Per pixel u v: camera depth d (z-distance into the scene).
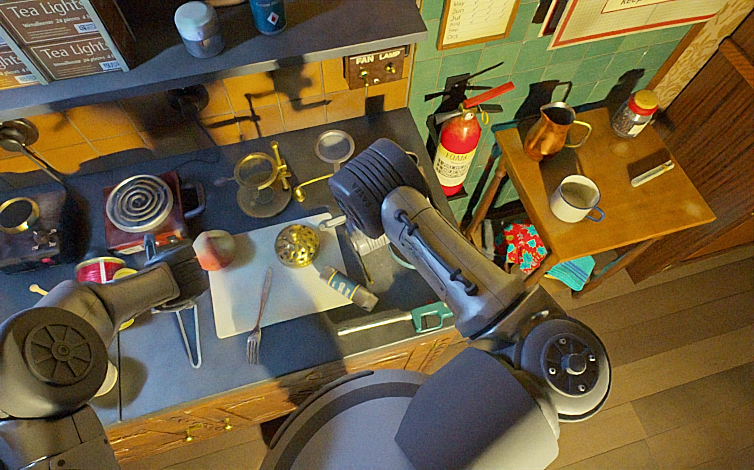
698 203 1.196
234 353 0.848
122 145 0.974
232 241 0.889
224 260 0.879
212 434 1.468
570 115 1.153
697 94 1.393
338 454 0.340
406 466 0.329
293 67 0.916
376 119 1.105
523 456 0.336
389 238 0.470
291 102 1.000
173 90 0.867
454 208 1.753
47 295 0.387
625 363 1.733
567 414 0.362
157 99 0.891
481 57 1.065
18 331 0.319
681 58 1.303
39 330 0.330
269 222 0.973
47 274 0.914
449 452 0.328
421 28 0.745
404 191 0.446
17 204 0.904
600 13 0.915
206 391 0.817
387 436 0.344
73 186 1.008
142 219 0.897
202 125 0.985
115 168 1.031
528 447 0.338
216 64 0.702
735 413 1.657
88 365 0.347
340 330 0.853
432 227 0.430
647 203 1.194
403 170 0.450
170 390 0.817
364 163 0.455
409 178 0.452
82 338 0.356
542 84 1.219
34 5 0.579
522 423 0.339
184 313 0.881
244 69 0.708
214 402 1.022
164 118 0.938
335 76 0.966
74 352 0.344
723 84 1.305
